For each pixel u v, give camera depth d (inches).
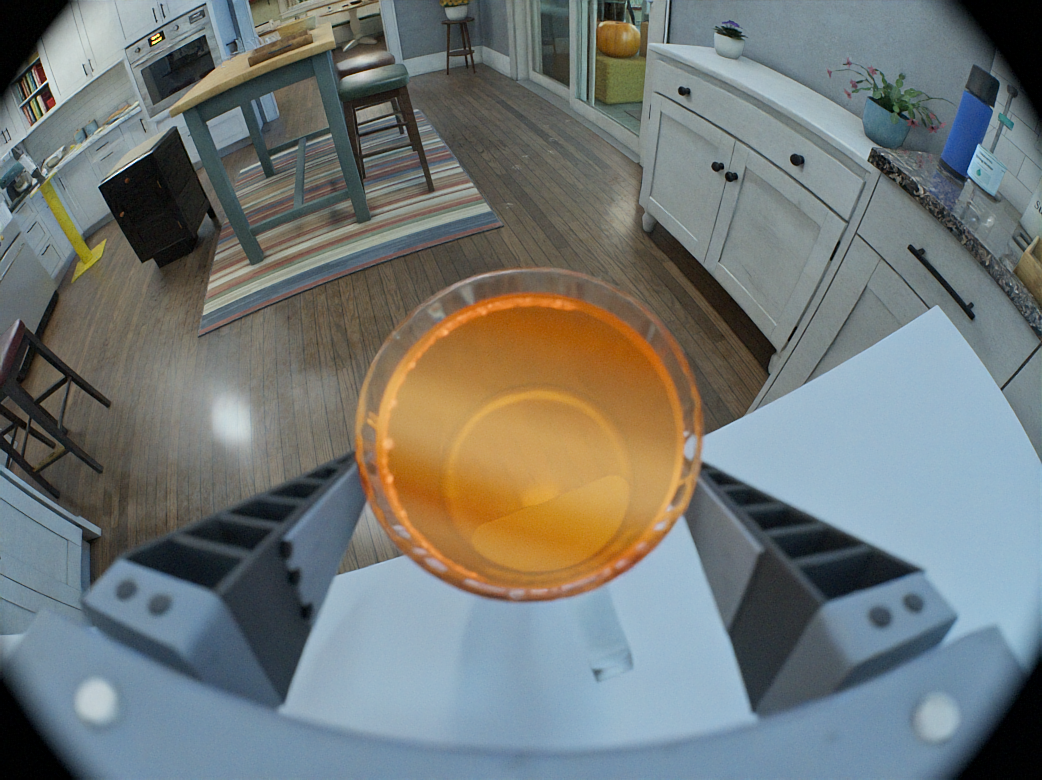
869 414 11.77
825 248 35.22
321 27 65.07
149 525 43.41
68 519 36.12
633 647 8.84
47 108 61.63
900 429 11.31
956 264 16.78
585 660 8.76
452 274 65.52
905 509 9.73
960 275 16.72
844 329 29.33
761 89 34.20
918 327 13.92
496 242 69.48
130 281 76.85
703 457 11.50
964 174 18.01
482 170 84.29
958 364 12.66
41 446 50.80
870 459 10.87
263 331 61.66
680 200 55.90
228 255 75.08
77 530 36.87
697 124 45.12
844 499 10.28
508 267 65.73
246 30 95.03
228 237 79.32
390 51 125.90
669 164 54.57
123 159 59.49
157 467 48.48
